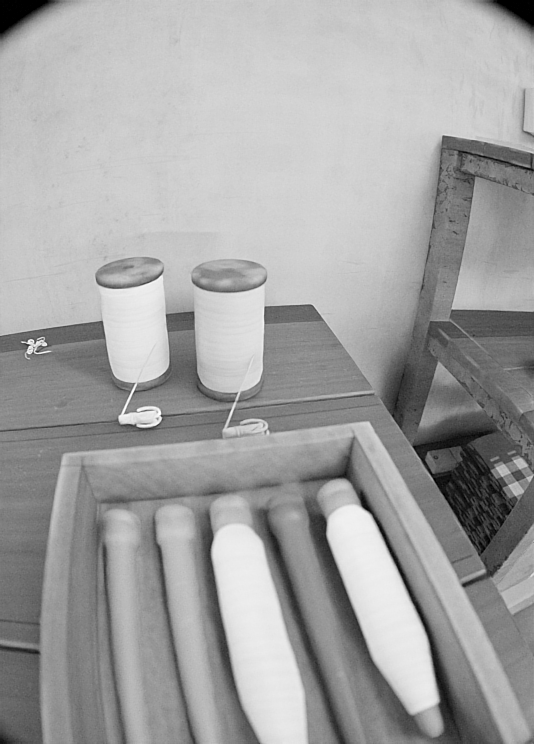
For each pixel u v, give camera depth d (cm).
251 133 41.5
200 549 22.4
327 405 36.3
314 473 26.8
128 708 12.9
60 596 15.1
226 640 17.8
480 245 56.7
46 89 31.2
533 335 57.1
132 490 24.2
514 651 16.8
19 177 36.8
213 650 17.2
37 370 39.0
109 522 20.8
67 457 22.5
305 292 55.7
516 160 32.9
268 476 26.0
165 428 32.9
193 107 38.0
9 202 38.2
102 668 15.4
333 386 38.7
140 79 34.2
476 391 49.2
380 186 48.5
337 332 60.6
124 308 31.9
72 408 34.2
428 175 48.5
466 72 38.8
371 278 56.5
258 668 14.3
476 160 40.4
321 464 26.5
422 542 18.8
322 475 27.1
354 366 41.8
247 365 34.6
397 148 45.6
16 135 33.4
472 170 41.7
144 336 34.0
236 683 15.8
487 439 60.9
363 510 22.3
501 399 43.3
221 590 18.3
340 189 47.9
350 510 22.0
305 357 42.8
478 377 47.5
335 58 36.8
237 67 35.9
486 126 44.5
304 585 19.1
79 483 21.0
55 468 28.1
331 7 31.9
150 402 35.5
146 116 37.3
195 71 35.2
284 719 12.4
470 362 48.8
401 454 31.4
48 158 36.8
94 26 27.8
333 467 26.9
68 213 41.7
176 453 23.5
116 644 15.5
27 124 33.1
